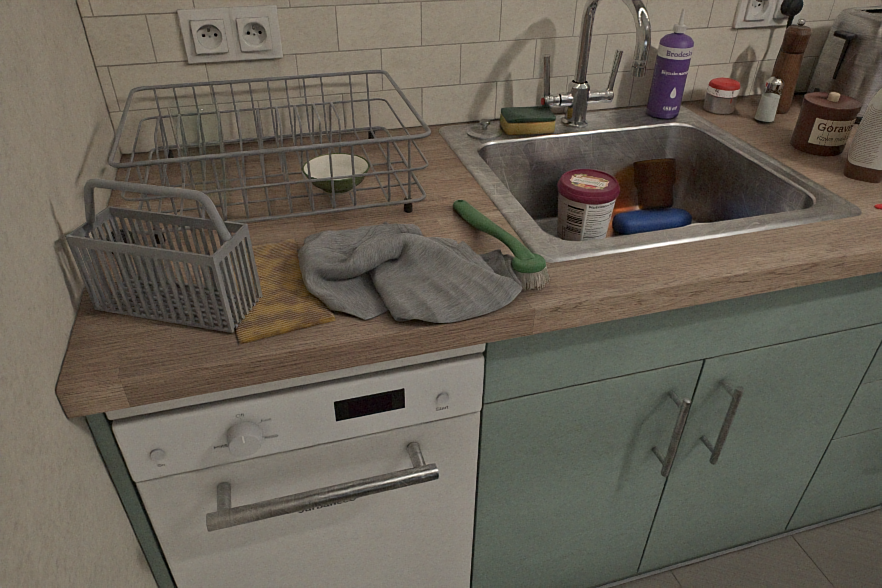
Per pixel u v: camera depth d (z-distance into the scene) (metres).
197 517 0.850
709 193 1.262
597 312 0.809
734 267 0.857
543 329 0.799
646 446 1.074
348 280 0.814
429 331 0.748
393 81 1.087
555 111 1.325
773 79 1.257
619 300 0.808
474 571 1.138
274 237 0.906
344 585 1.030
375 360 0.749
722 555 1.523
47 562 0.574
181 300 0.772
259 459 0.824
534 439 0.979
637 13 1.004
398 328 0.742
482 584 1.171
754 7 1.318
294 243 0.887
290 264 0.843
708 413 1.072
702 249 0.894
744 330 0.977
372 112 1.217
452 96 1.245
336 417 0.814
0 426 0.526
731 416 1.018
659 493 1.169
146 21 1.030
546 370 0.901
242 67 1.109
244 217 0.953
